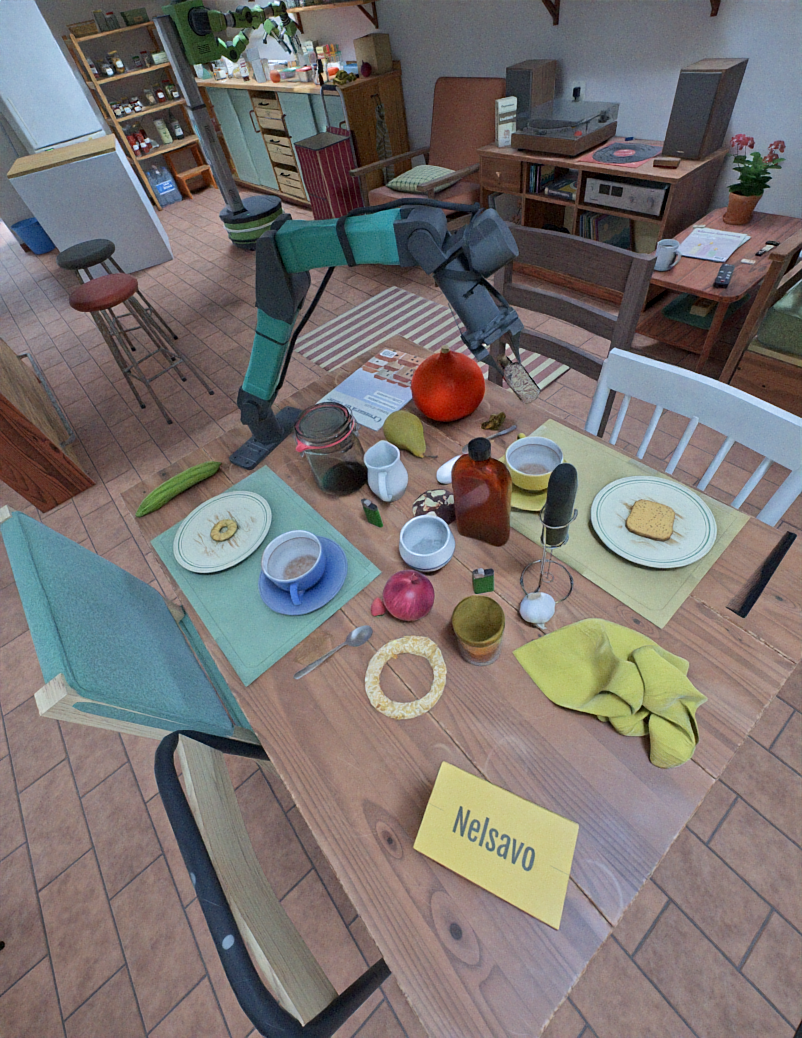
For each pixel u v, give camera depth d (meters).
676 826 0.508
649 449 1.857
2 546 2.007
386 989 0.989
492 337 0.684
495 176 2.575
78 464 2.149
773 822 1.077
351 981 1.004
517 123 2.530
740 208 2.004
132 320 3.280
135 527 1.970
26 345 3.255
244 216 3.593
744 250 1.901
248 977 0.416
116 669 0.621
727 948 0.960
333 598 0.745
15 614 1.762
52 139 3.882
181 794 0.522
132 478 2.178
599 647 0.617
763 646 0.614
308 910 1.090
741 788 1.125
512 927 0.475
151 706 0.642
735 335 2.246
